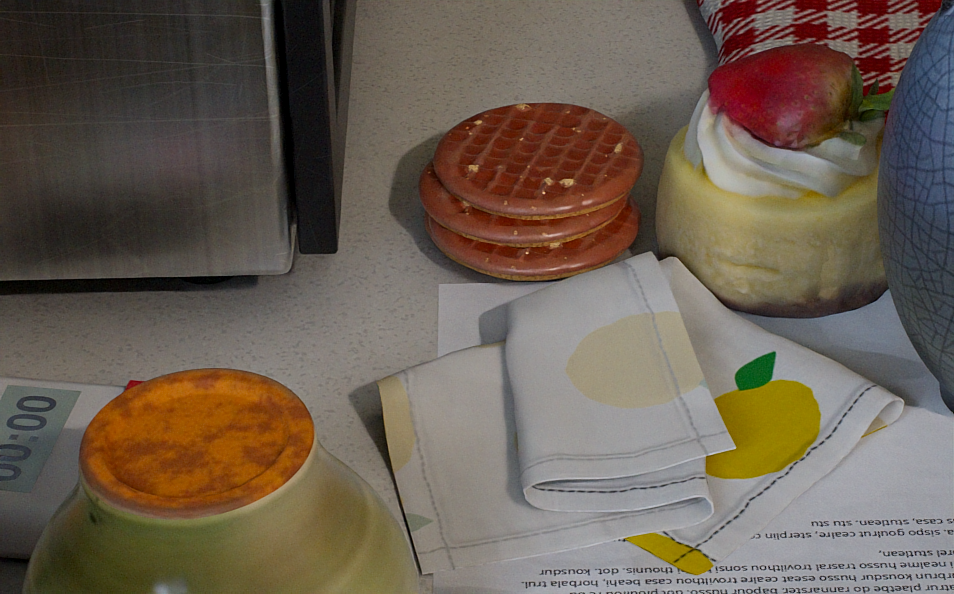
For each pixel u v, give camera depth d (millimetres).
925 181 721
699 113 835
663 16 993
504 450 767
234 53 778
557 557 730
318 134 797
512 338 793
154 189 802
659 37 979
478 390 782
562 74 957
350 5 918
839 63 823
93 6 769
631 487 748
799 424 770
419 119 933
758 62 828
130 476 638
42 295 845
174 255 815
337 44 874
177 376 664
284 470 631
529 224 840
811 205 808
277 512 630
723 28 961
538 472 744
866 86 907
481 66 964
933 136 716
